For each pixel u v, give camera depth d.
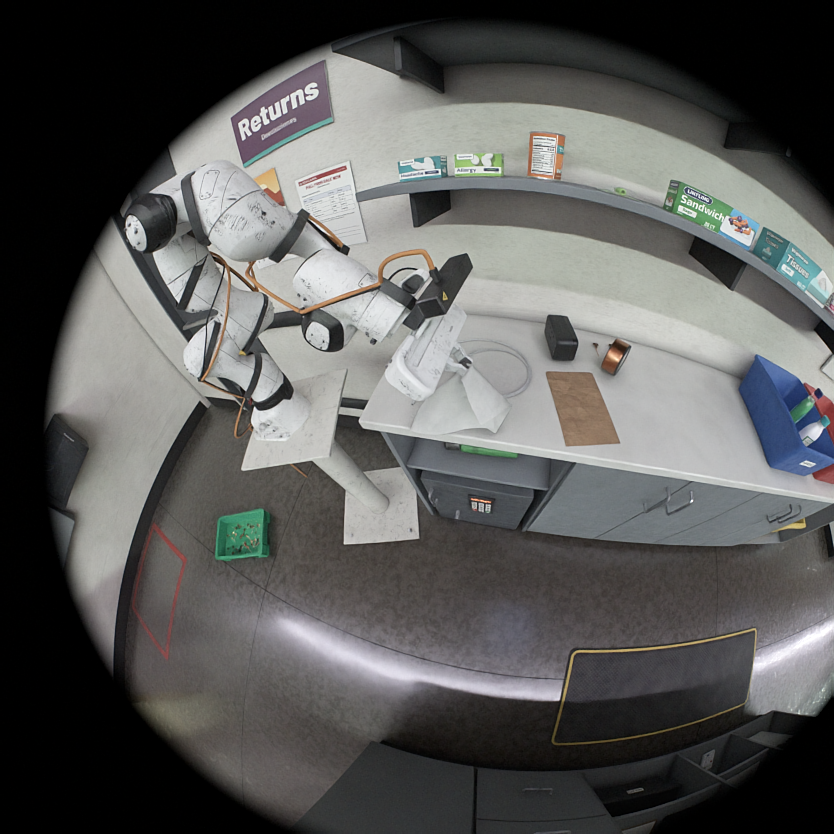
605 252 0.542
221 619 0.951
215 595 1.028
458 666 0.982
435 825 0.222
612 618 1.071
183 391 1.558
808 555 0.986
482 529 1.355
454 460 0.874
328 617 1.078
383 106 0.247
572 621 1.084
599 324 0.751
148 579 0.929
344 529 1.332
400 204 0.512
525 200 0.471
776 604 0.881
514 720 0.814
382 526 1.348
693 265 0.470
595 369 0.679
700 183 0.272
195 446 1.658
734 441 0.551
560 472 0.689
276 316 0.885
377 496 1.259
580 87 0.171
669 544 1.133
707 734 0.530
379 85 0.188
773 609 0.870
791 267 0.214
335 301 0.273
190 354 0.317
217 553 1.117
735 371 0.694
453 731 0.782
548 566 1.242
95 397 0.575
